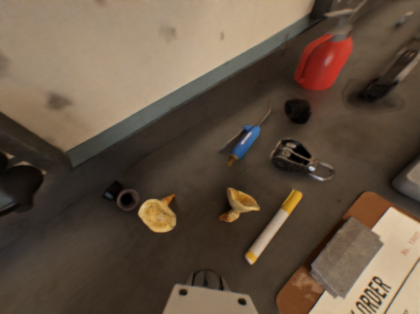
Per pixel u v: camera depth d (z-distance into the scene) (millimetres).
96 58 226
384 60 438
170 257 260
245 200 280
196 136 390
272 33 391
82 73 227
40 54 197
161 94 317
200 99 369
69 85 227
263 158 333
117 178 357
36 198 287
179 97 342
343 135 336
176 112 351
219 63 353
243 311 111
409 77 394
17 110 215
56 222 321
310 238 248
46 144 242
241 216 279
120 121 301
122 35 228
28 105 217
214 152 358
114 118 291
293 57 482
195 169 342
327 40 356
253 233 262
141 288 244
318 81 400
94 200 335
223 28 309
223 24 304
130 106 295
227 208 290
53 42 197
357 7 328
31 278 274
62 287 260
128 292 244
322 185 288
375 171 289
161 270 252
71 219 319
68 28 197
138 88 284
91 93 248
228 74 383
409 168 263
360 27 538
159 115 340
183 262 254
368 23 542
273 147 344
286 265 235
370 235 234
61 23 192
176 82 320
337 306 205
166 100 328
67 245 294
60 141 263
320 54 365
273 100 420
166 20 247
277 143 348
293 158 305
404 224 240
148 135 345
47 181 245
